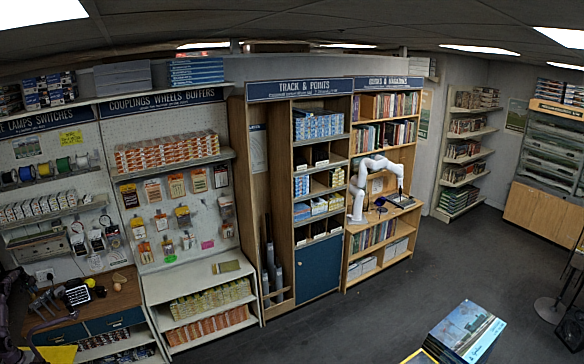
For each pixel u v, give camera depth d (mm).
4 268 2930
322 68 2439
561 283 2772
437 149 4031
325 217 2504
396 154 3300
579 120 2882
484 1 578
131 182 1906
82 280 1907
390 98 2695
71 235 1773
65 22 665
